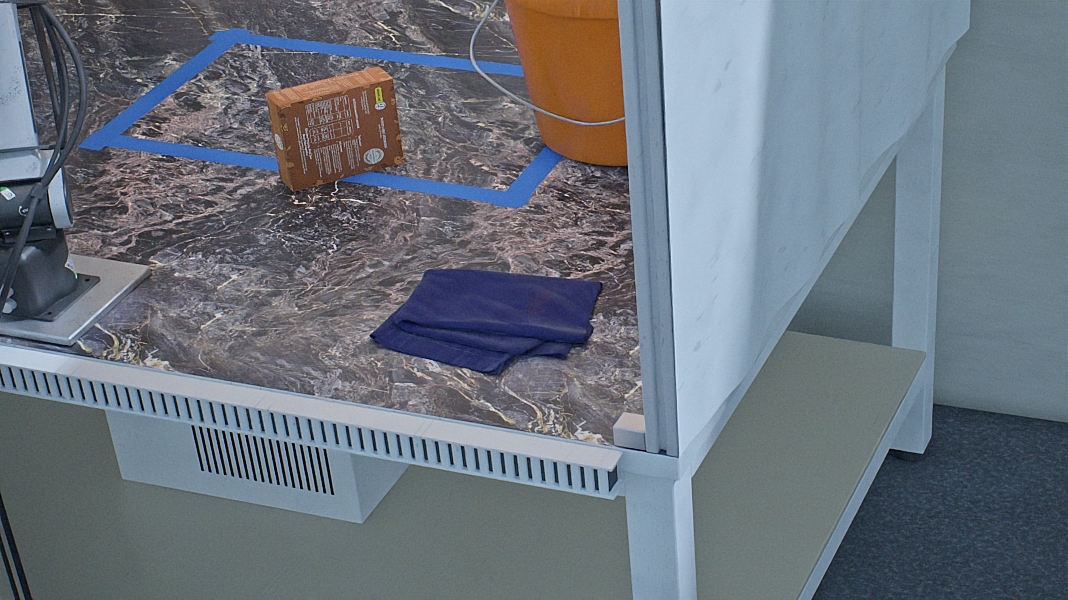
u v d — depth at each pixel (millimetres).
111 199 2563
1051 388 3312
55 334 2303
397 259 2429
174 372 2256
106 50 2901
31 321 2325
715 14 1938
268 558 2791
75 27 2965
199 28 2950
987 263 3211
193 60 2867
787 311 2367
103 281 2389
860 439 2965
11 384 2302
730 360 2170
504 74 2805
